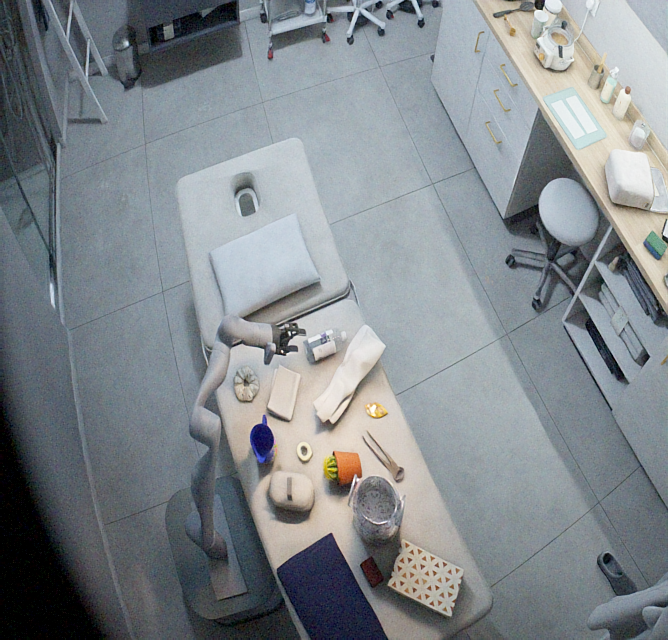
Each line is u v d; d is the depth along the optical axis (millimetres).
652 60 2695
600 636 2144
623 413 2679
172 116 2855
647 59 2720
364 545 1565
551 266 3196
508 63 2877
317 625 1323
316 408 1725
